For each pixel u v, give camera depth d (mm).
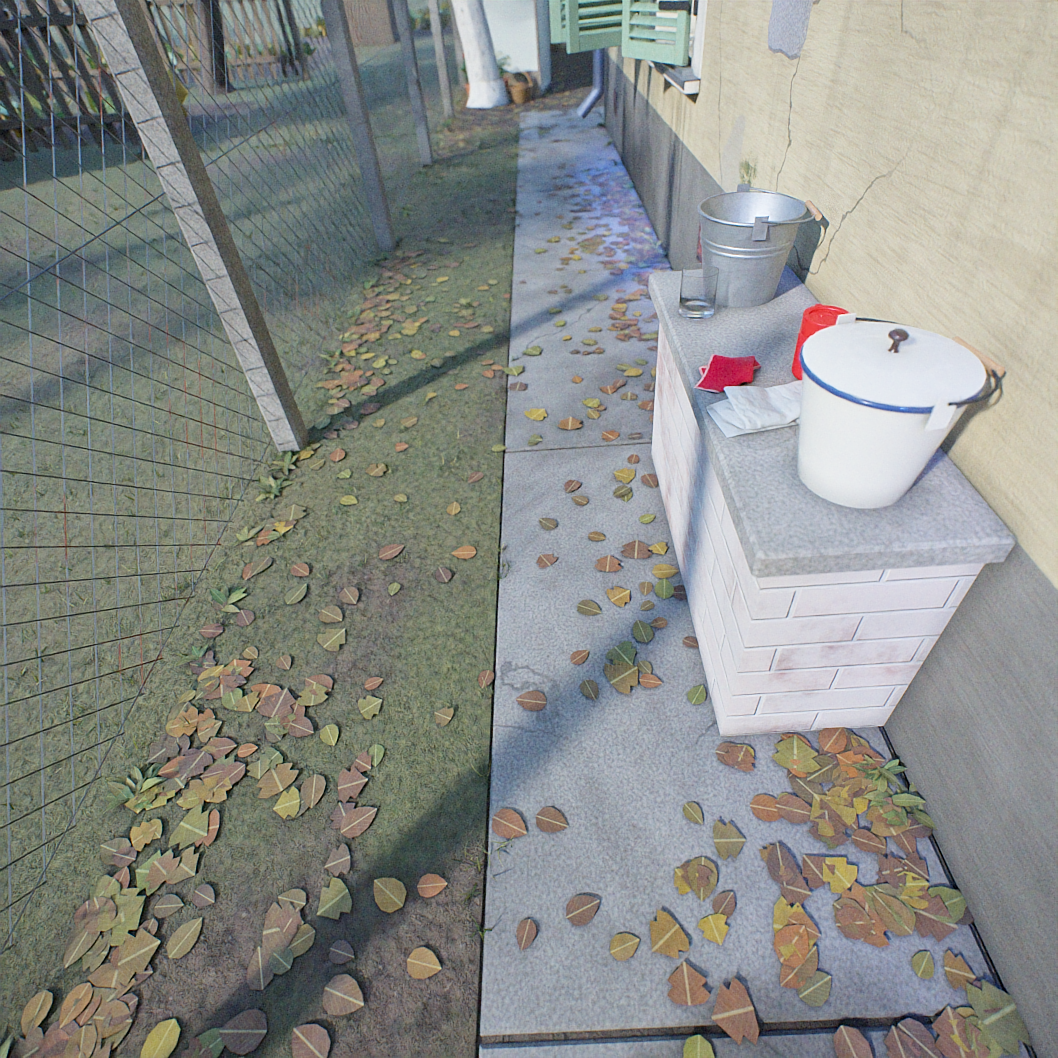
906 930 962
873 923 972
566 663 1373
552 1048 888
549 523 1705
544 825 1116
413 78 4450
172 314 2964
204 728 1300
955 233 911
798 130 1439
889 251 1090
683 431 1407
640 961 958
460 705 1312
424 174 4613
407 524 1745
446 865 1079
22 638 1503
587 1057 878
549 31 7082
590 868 1061
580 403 2152
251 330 1750
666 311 1388
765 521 872
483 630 1455
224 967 986
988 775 913
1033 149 759
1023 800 844
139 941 1016
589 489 1808
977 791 940
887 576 906
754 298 1362
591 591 1523
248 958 993
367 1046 903
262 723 1307
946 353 794
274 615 1527
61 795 1215
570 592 1524
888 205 1083
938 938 951
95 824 1169
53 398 2419
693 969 942
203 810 1176
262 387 1873
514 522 1724
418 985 953
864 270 1181
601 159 4647
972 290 882
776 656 1039
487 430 2064
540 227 3564
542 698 1310
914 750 1110
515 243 3389
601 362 2355
